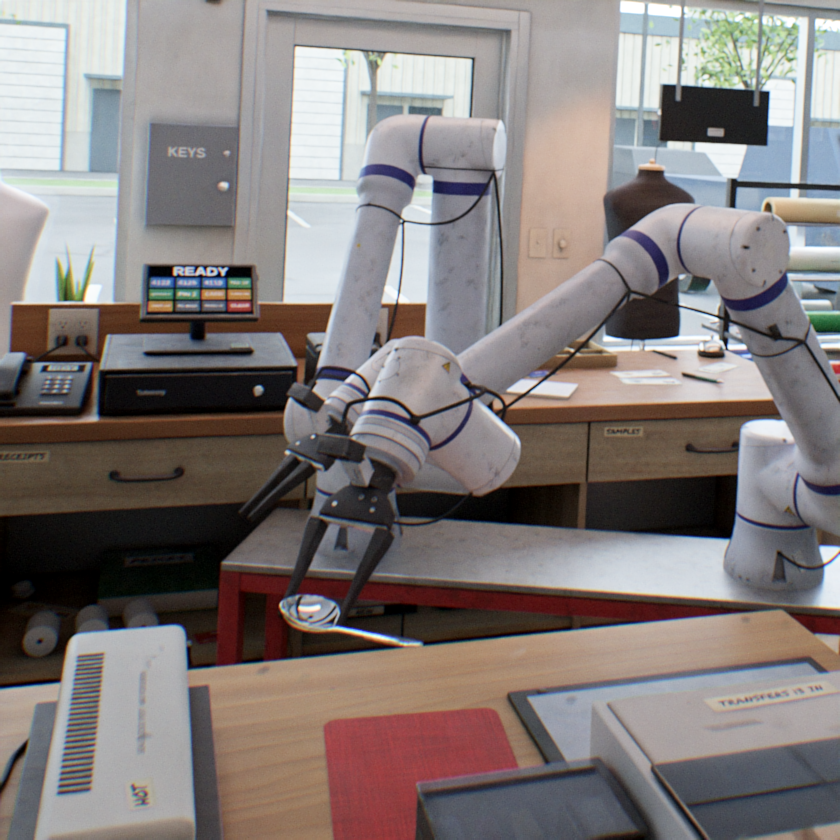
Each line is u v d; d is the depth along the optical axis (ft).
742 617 6.207
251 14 13.982
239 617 7.342
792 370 6.485
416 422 4.827
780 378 6.529
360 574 4.487
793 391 6.558
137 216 13.661
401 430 4.802
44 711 4.574
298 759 4.612
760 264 6.113
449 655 5.585
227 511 10.183
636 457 9.370
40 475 7.886
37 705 4.618
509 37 15.163
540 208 15.337
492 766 4.625
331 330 6.950
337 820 4.216
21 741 4.640
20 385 8.250
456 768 4.598
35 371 8.456
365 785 4.448
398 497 10.692
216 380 8.310
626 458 9.341
